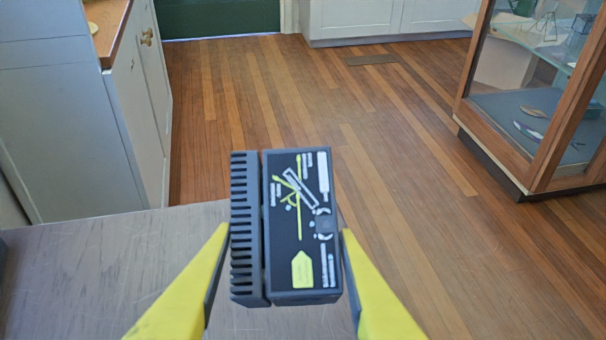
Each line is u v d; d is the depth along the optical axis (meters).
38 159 0.938
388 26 2.656
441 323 1.169
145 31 1.325
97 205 1.056
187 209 0.455
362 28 2.627
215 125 1.968
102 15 1.047
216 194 1.588
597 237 1.425
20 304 0.359
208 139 1.876
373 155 1.791
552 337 1.133
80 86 0.855
